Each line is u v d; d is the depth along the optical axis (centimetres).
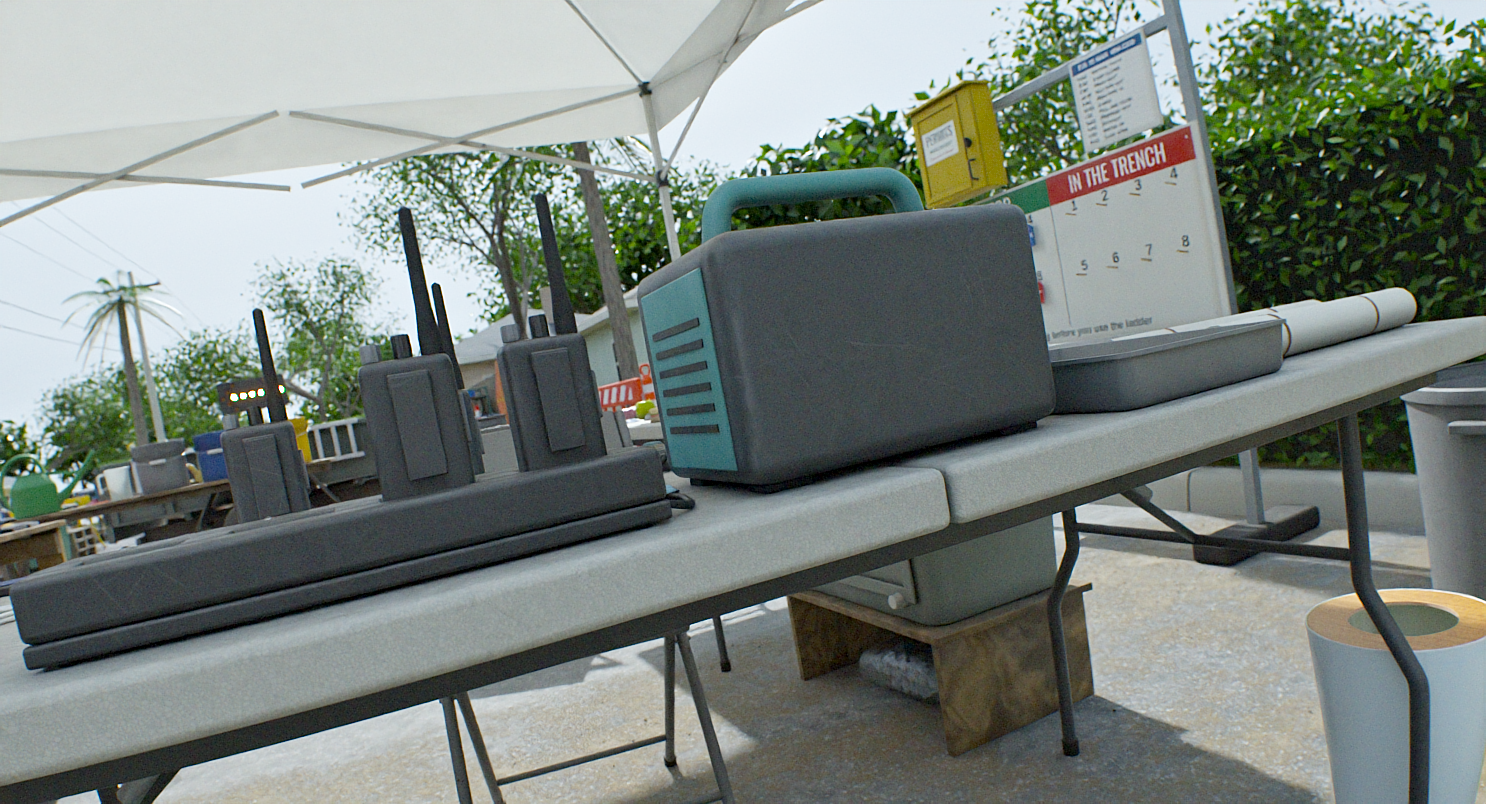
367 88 313.5
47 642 41.5
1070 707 152.6
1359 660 100.9
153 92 278.1
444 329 72.6
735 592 57.8
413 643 44.1
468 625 45.2
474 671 51.1
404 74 313.0
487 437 165.9
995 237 64.7
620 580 48.4
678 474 72.2
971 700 164.0
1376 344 83.3
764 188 66.5
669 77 337.4
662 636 133.6
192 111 293.8
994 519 66.4
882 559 62.3
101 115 279.5
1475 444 126.5
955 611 165.1
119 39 252.6
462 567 49.5
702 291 58.7
